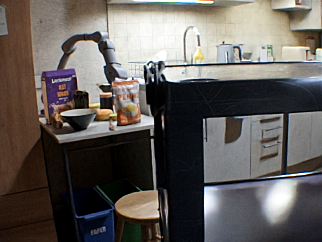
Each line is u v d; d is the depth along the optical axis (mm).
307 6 2899
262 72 658
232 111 478
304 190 991
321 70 680
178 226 505
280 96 478
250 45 2992
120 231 1509
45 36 2162
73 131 1637
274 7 3028
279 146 2544
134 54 2477
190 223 505
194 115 472
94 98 2395
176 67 957
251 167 2430
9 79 1533
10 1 1473
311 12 2953
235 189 1044
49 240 1744
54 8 2158
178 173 488
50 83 1780
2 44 1491
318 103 484
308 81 476
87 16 2275
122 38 2413
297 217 832
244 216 867
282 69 732
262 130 2425
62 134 1585
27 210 1665
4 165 1579
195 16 2673
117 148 2518
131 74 2491
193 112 472
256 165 2452
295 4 2817
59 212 2377
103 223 1779
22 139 1605
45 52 2180
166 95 469
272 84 474
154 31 2524
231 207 924
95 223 1755
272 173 2650
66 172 1555
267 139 2466
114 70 1740
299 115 2608
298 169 2811
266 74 608
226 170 2316
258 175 2480
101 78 2397
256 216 861
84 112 1746
